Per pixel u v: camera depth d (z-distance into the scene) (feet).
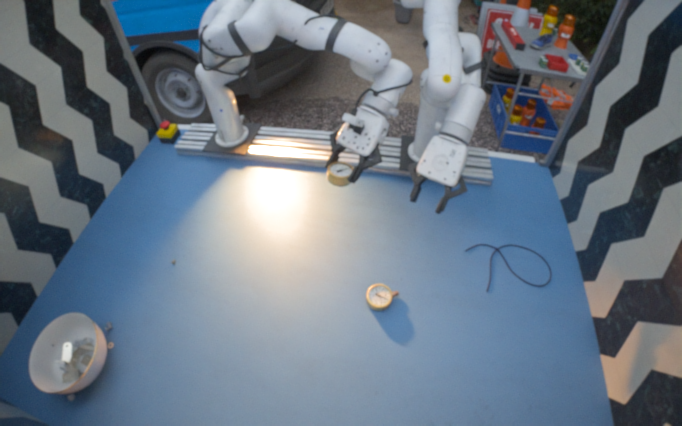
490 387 2.115
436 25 2.272
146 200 3.474
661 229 1.753
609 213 2.356
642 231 1.936
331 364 2.309
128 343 2.395
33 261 2.600
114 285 2.759
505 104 8.086
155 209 3.379
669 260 1.649
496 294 2.608
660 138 1.814
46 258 2.748
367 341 2.418
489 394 2.083
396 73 2.389
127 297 2.679
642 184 1.980
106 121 3.375
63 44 2.617
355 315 2.565
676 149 1.665
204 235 3.132
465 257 2.869
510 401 2.032
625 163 2.192
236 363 2.318
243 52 2.223
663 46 1.758
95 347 2.268
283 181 3.581
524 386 2.090
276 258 2.942
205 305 2.641
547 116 7.362
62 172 2.869
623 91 2.230
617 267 2.165
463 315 2.510
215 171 3.735
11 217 2.353
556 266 2.736
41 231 2.678
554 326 2.369
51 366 2.112
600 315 2.272
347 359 2.331
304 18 2.180
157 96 7.623
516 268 2.757
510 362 2.221
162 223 3.246
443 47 2.146
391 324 2.501
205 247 3.037
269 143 3.818
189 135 4.049
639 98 2.035
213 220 3.254
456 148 2.355
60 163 2.832
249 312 2.601
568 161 3.134
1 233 2.266
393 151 3.667
